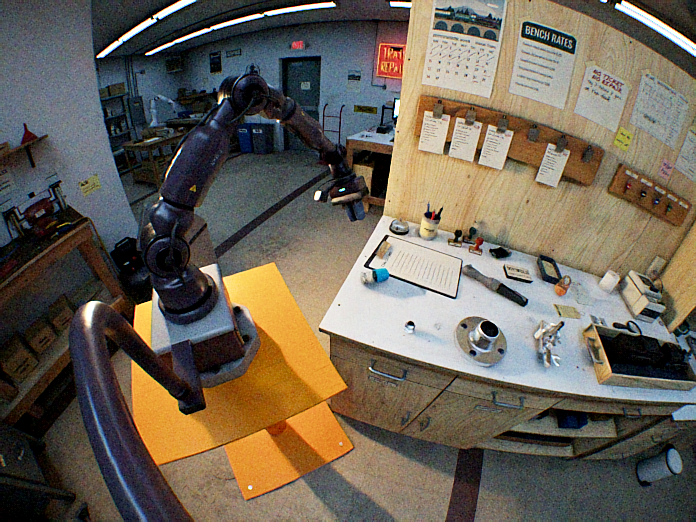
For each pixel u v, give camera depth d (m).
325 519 0.708
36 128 0.679
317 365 0.534
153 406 0.377
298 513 0.718
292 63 4.160
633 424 0.521
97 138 1.163
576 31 0.427
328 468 0.917
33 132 0.667
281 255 2.228
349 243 2.467
